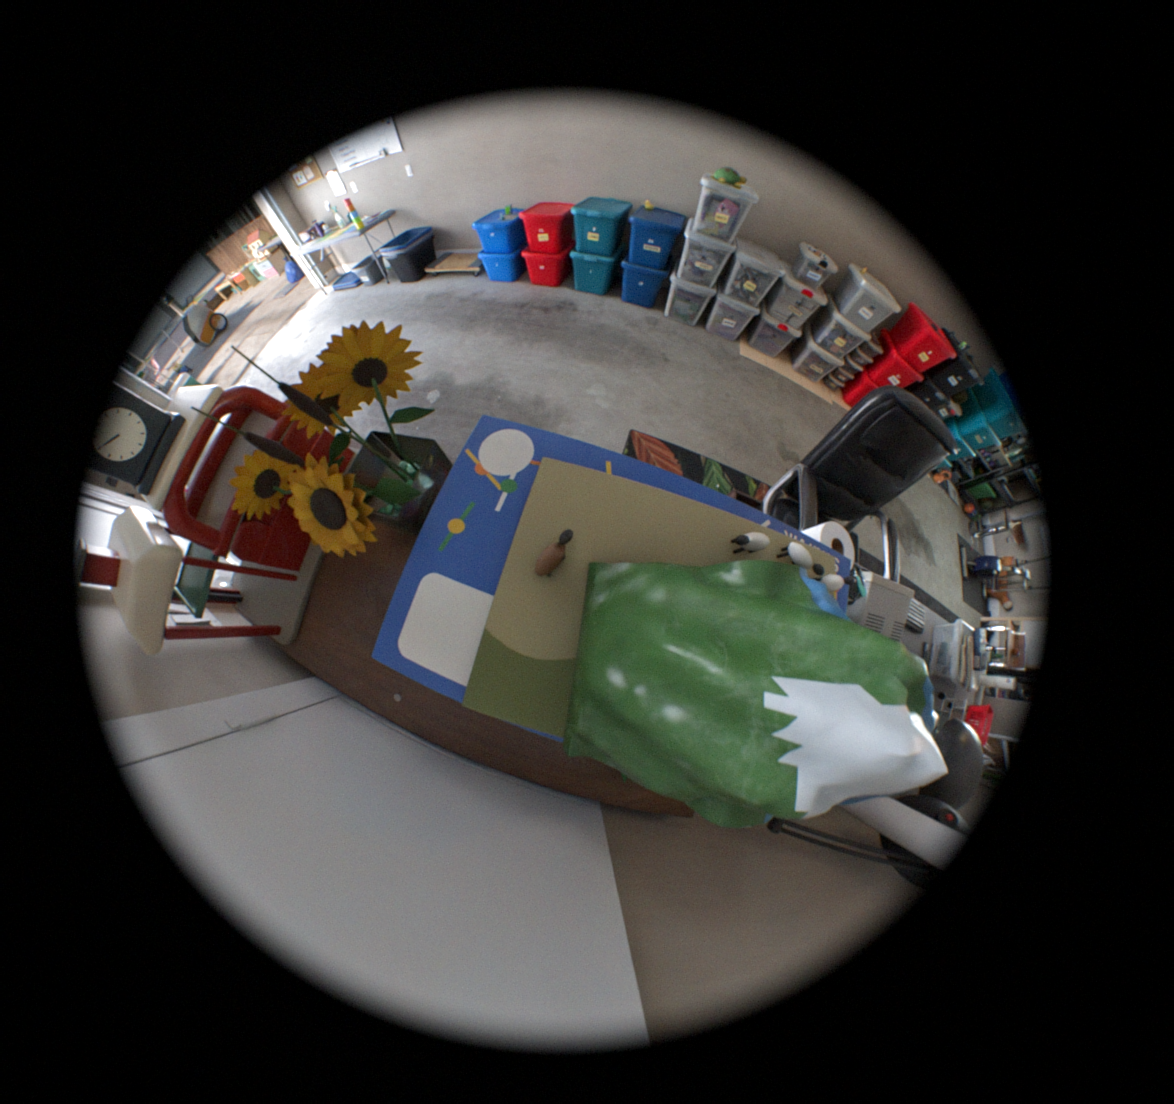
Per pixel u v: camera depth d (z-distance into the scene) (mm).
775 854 238
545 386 1661
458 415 1616
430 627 201
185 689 157
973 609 1374
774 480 1552
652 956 106
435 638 199
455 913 113
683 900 170
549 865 187
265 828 100
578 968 88
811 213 750
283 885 72
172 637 155
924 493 1603
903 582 1422
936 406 1112
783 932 110
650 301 1790
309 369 188
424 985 55
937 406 1105
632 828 287
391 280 2056
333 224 1438
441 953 79
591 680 143
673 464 1548
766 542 182
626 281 1666
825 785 53
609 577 185
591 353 1730
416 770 259
